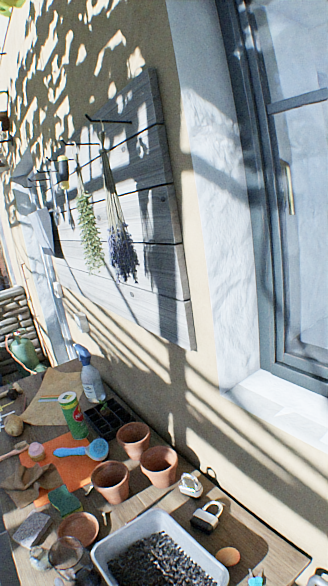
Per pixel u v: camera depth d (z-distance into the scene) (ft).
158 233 2.052
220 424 2.249
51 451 3.242
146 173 1.952
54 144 3.624
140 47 1.668
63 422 3.776
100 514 2.383
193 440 2.745
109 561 1.879
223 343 2.072
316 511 1.582
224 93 1.721
